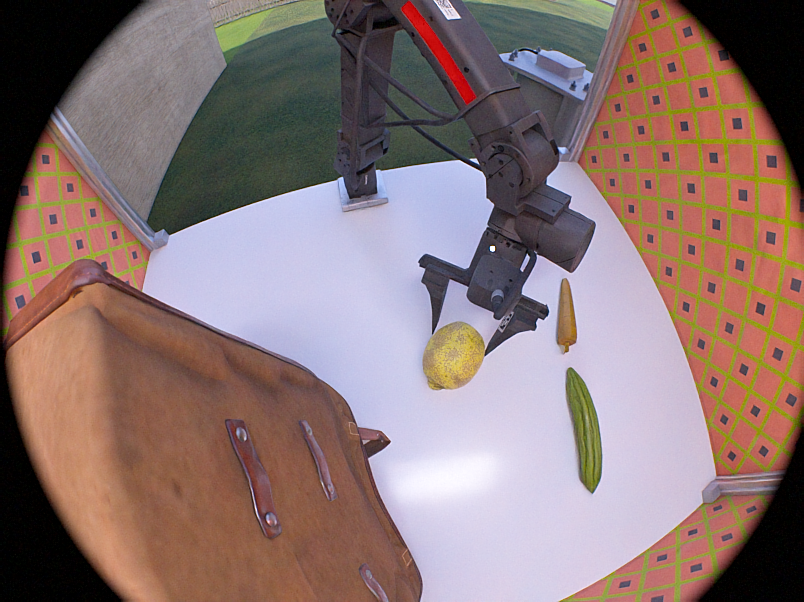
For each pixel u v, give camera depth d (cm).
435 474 37.8
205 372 13.1
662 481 34.2
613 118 46.4
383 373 43.7
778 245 19.9
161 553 5.0
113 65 98.5
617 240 53.9
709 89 22.1
